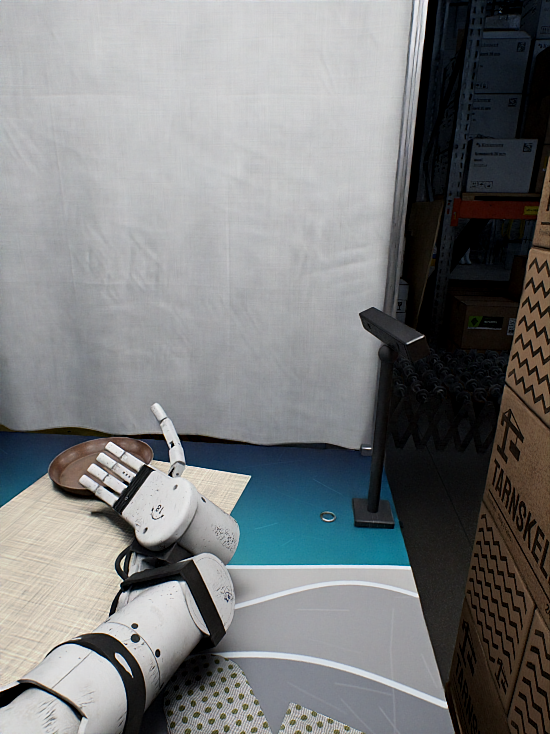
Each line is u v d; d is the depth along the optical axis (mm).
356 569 622
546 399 677
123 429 973
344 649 509
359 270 825
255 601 569
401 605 567
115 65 764
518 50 2736
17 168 827
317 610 558
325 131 770
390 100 733
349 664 492
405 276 3517
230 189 812
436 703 455
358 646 513
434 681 476
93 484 687
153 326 909
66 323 928
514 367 799
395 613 555
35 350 937
